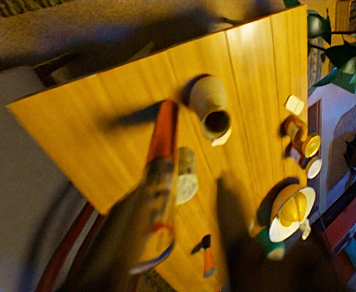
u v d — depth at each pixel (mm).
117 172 325
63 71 770
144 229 64
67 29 736
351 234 2666
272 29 405
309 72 1628
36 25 683
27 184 414
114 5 796
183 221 449
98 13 775
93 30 783
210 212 489
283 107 506
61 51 747
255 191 565
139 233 55
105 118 289
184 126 368
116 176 327
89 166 297
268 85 451
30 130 243
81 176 295
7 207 362
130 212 51
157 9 890
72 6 723
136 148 331
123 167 329
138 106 310
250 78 416
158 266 454
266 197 609
